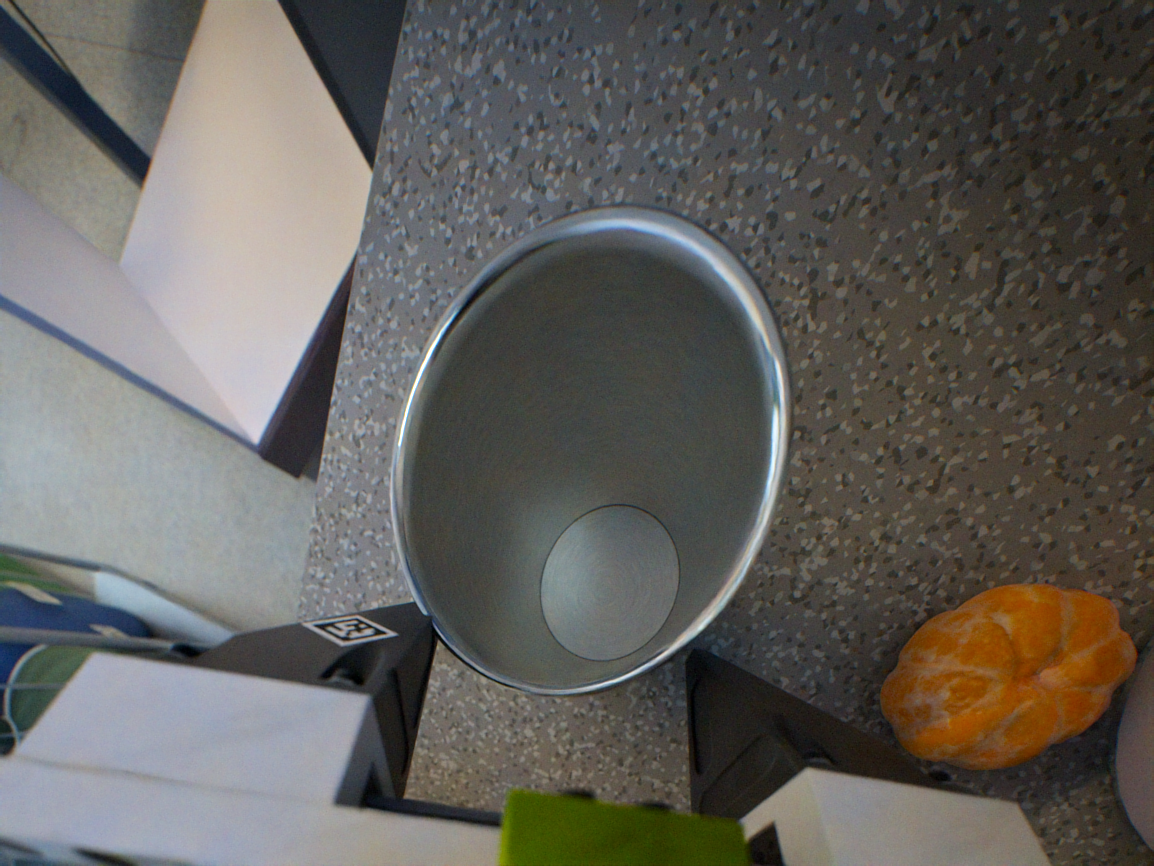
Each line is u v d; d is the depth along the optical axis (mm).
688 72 127
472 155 148
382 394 183
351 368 183
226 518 1188
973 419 135
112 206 999
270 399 841
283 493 1116
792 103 123
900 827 66
